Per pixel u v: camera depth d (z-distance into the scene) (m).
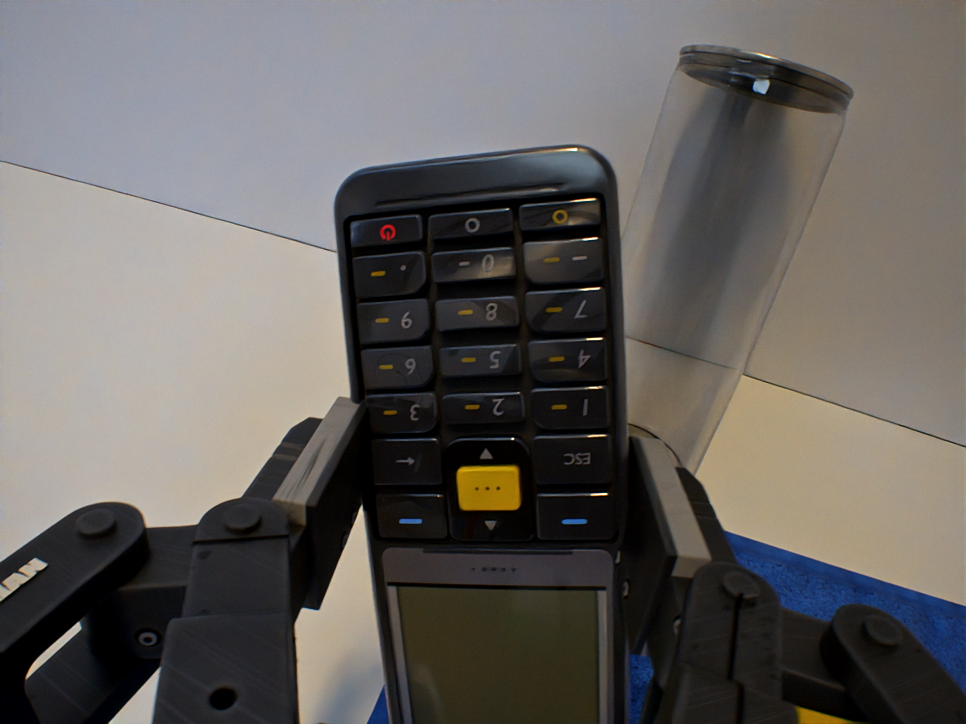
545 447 0.106
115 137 0.329
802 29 0.191
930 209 0.216
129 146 0.330
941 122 0.193
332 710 0.176
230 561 0.069
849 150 0.213
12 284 0.291
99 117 0.321
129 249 0.322
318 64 0.260
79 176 0.362
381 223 0.105
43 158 0.361
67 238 0.323
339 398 0.112
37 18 0.284
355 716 0.175
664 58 0.214
